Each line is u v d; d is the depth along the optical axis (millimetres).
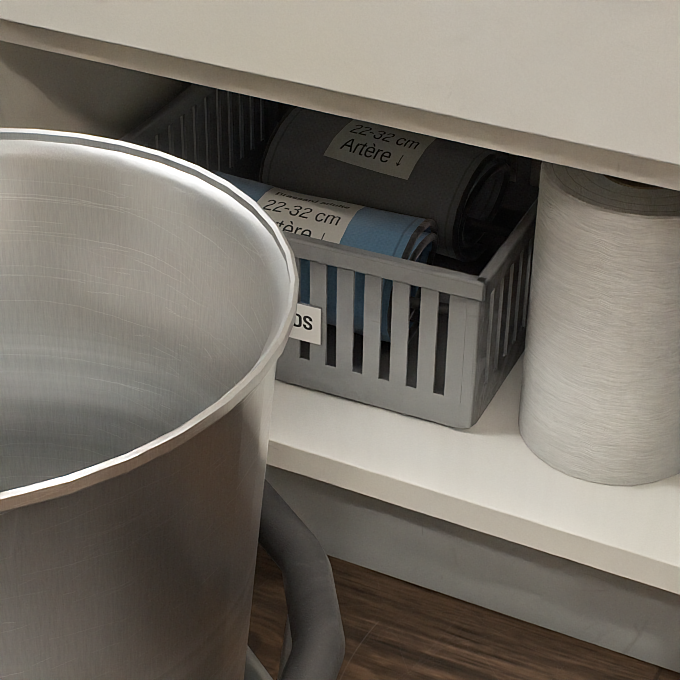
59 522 492
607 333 787
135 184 668
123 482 499
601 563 803
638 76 644
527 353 842
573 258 778
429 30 677
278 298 583
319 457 855
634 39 637
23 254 700
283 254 599
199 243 656
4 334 719
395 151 1014
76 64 926
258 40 718
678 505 822
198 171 651
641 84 645
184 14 729
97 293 701
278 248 605
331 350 937
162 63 774
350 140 1025
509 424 880
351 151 1017
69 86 925
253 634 907
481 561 908
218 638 596
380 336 863
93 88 948
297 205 946
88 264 696
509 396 903
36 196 687
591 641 900
